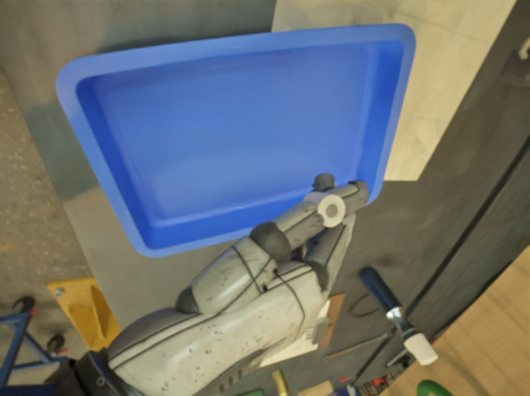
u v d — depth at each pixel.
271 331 0.119
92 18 0.168
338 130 0.270
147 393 0.101
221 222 0.281
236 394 0.682
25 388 0.086
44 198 1.037
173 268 0.332
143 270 0.320
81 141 0.179
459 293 0.696
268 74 0.218
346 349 0.688
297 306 0.124
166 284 0.346
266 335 0.119
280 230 0.130
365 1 0.206
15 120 0.848
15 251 1.141
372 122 0.263
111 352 0.110
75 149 0.215
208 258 0.338
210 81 0.209
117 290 0.328
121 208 0.220
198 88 0.210
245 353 0.116
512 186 0.444
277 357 0.589
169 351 0.105
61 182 0.228
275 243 0.127
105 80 0.187
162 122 0.218
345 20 0.212
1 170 0.927
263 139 0.253
